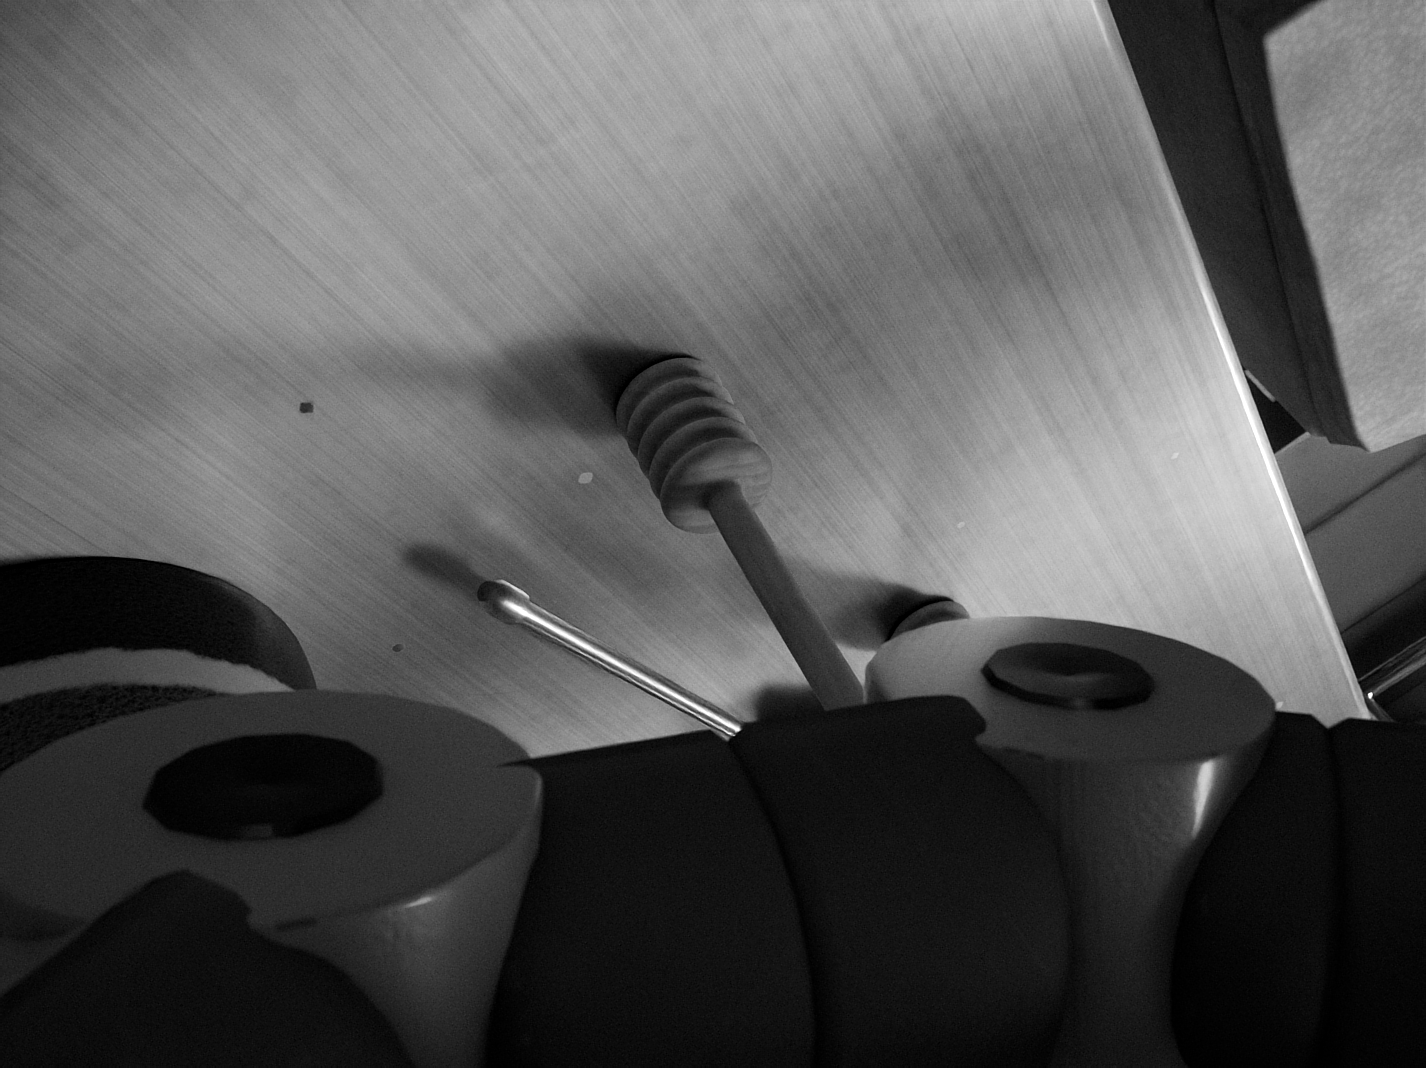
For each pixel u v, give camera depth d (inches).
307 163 9.11
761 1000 2.67
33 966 2.17
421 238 9.74
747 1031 2.66
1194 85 27.89
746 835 2.76
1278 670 17.83
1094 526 14.56
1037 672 3.35
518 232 9.97
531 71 9.25
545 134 9.57
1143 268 12.42
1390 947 2.98
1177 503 14.81
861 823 2.84
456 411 10.77
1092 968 3.08
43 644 9.81
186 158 8.81
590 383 11.05
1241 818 3.08
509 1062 2.53
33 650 9.77
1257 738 3.11
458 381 10.60
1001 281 11.92
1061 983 2.96
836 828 2.82
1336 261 28.63
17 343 9.19
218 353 9.74
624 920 2.61
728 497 10.58
